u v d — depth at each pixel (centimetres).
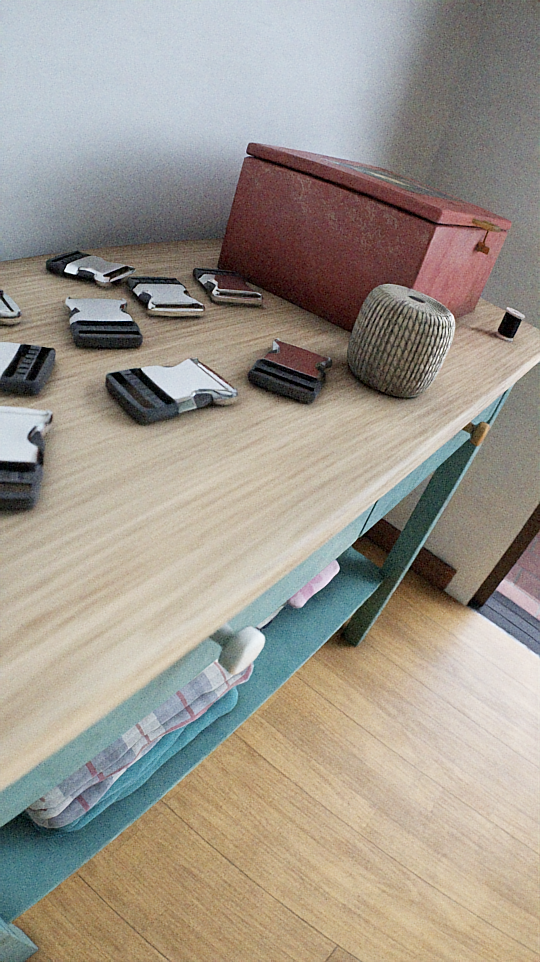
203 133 55.5
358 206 44.7
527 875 82.9
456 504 129.5
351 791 91.8
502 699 116.6
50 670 17.9
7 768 15.1
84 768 49.5
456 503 129.4
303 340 46.0
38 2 31.7
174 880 72.0
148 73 44.8
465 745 104.8
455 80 87.4
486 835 88.9
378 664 116.8
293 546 26.3
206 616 21.9
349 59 63.9
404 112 82.3
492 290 105.1
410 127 86.7
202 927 67.0
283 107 61.7
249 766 91.3
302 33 54.8
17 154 40.7
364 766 96.5
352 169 49.3
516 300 102.8
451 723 108.5
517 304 103.0
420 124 88.5
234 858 77.3
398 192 42.3
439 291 52.7
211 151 58.3
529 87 82.1
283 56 55.6
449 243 46.9
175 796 83.4
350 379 42.4
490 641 130.3
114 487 26.0
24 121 39.0
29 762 16.2
